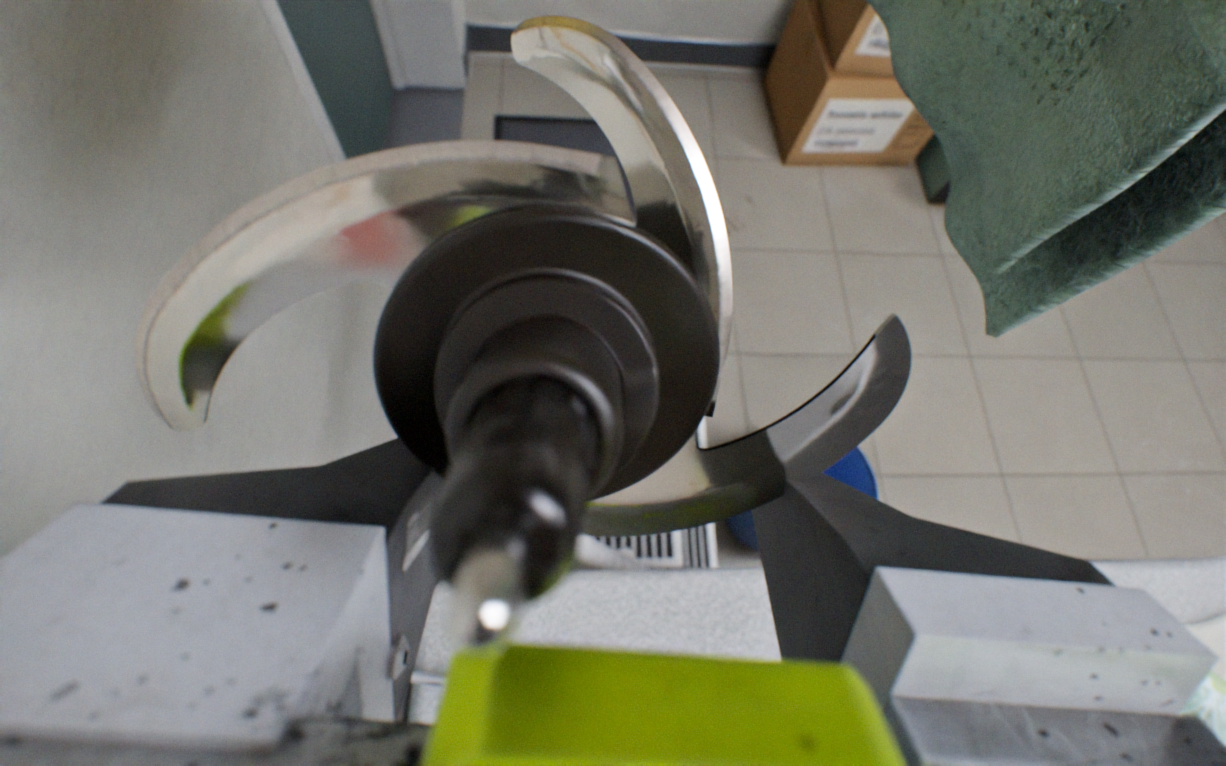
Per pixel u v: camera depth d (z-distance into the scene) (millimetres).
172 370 88
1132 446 1463
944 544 90
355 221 80
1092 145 154
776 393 1427
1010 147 191
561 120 1677
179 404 91
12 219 273
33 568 64
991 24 186
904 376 103
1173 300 1645
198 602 62
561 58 111
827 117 1532
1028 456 1427
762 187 1659
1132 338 1584
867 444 1400
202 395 91
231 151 458
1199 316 1633
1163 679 72
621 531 114
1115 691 73
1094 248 179
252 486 84
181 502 79
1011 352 1532
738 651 388
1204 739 72
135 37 352
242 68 473
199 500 80
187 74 402
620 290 87
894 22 234
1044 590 78
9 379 272
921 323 1540
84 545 67
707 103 1758
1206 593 432
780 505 115
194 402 91
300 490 84
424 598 102
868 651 79
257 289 83
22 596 60
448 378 83
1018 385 1498
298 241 81
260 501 81
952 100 208
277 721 52
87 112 316
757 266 1558
